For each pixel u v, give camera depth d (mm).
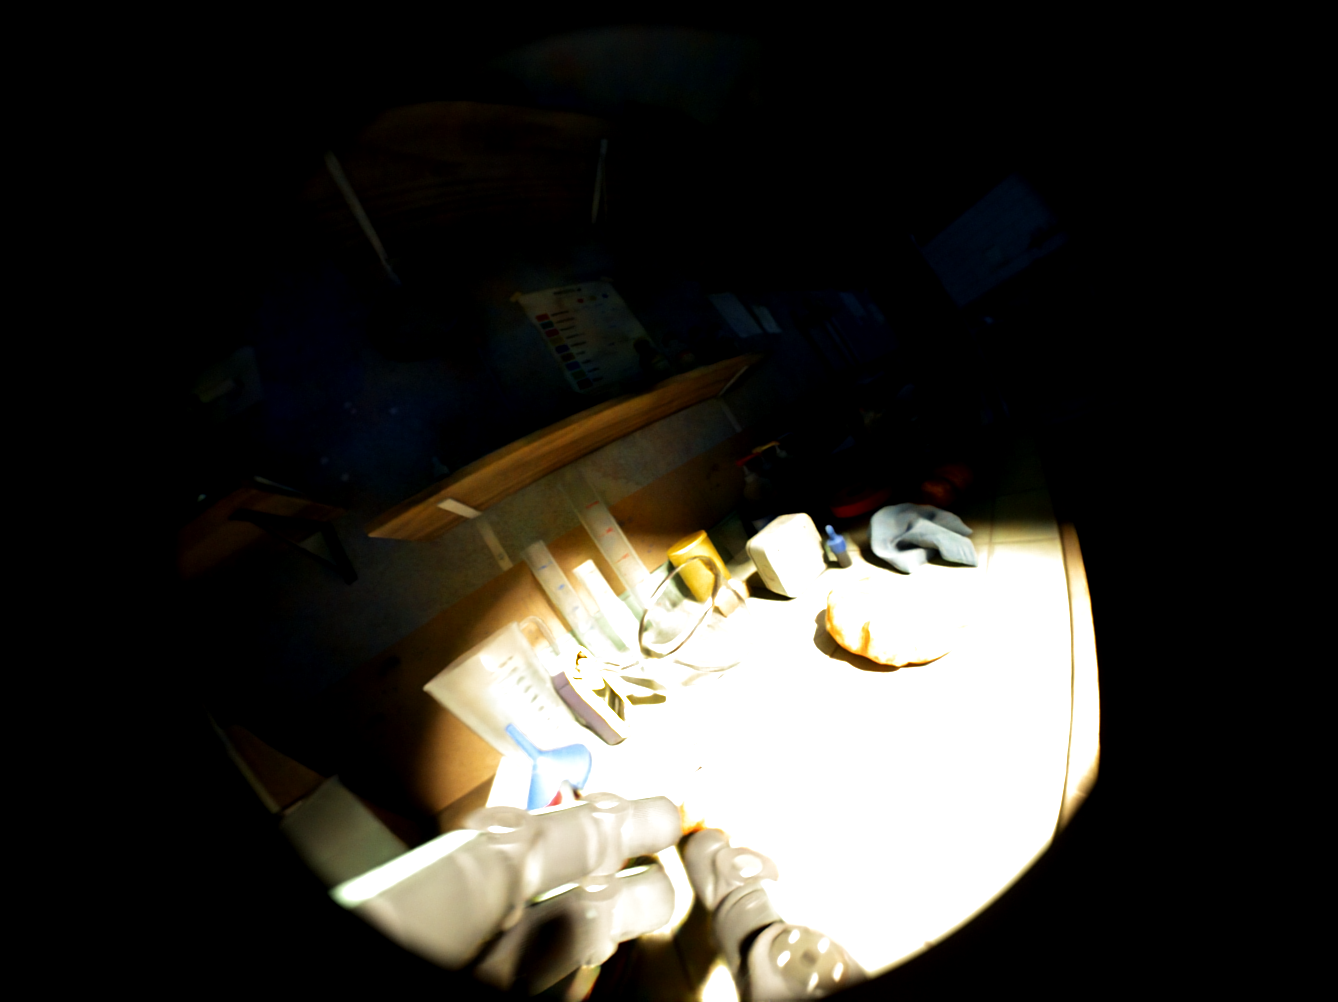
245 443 287
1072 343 1629
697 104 633
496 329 523
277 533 239
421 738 347
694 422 678
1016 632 117
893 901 59
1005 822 57
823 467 855
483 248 534
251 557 249
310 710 278
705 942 74
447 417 461
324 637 314
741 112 704
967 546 193
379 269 423
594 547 535
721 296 827
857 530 386
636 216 722
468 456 468
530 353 546
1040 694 84
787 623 302
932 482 277
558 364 566
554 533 510
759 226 653
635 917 51
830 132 881
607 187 579
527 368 539
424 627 391
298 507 266
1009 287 1922
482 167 382
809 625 275
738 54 482
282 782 162
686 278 784
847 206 1244
